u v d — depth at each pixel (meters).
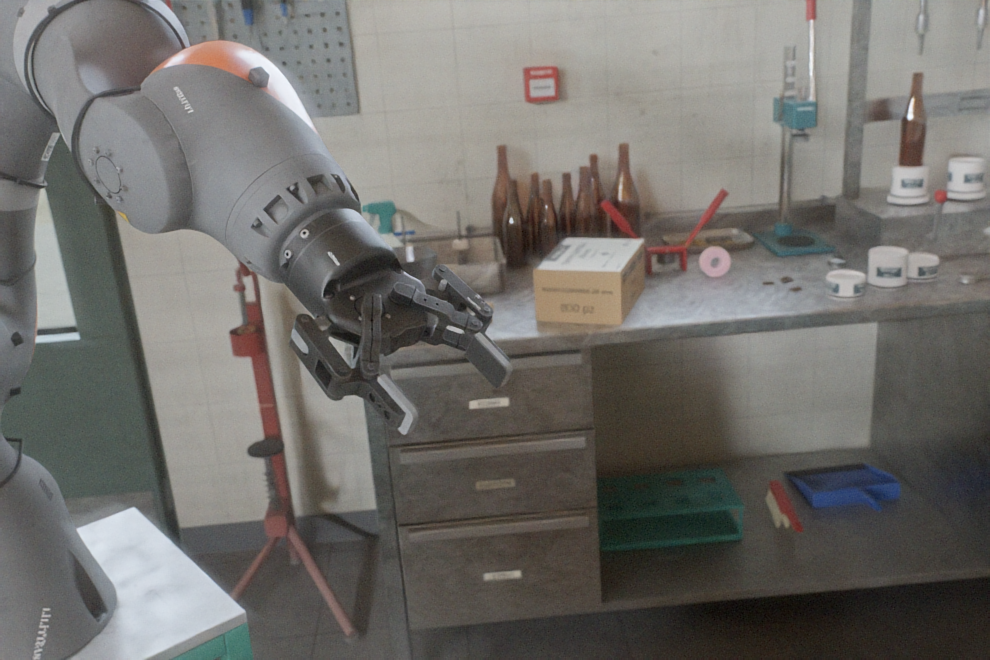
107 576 1.263
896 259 2.139
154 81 0.711
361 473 2.955
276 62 2.535
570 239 2.306
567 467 2.180
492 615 2.294
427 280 0.723
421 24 2.545
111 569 1.324
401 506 2.185
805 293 2.183
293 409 2.873
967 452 2.432
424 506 2.188
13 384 1.104
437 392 2.100
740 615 2.546
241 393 2.846
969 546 2.464
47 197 2.575
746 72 2.640
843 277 2.144
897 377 2.779
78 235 2.613
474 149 2.659
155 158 0.677
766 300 2.157
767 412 2.976
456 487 2.178
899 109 2.472
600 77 2.619
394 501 2.201
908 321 2.683
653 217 2.754
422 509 2.191
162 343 2.781
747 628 2.495
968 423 2.415
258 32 2.509
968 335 2.379
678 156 2.702
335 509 2.989
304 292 0.680
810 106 2.405
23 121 0.990
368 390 0.632
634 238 2.376
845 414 2.995
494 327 2.111
